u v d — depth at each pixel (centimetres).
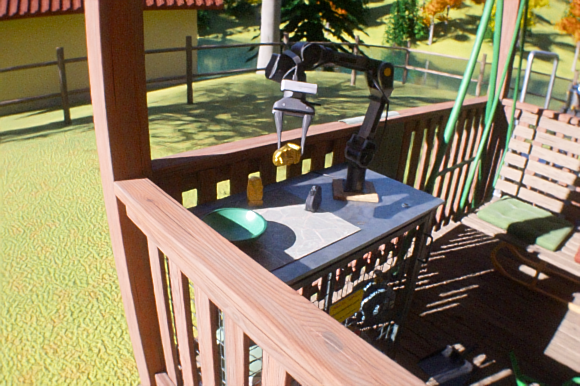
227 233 108.6
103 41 89.8
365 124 128.9
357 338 57.8
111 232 120.7
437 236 274.2
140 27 94.3
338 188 137.9
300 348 55.8
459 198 274.7
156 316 132.0
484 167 287.5
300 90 103.3
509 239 185.7
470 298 212.3
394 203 132.0
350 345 56.5
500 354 173.1
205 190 129.1
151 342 134.6
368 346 56.3
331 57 110.1
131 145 105.0
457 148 242.9
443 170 221.0
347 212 124.8
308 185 142.5
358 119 172.3
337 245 107.2
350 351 55.4
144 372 142.0
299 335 58.1
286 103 107.5
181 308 107.7
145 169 110.4
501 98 263.4
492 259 231.9
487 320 195.4
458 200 275.0
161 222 86.7
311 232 112.2
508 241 185.1
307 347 56.0
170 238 82.0
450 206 268.4
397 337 162.1
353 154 131.2
